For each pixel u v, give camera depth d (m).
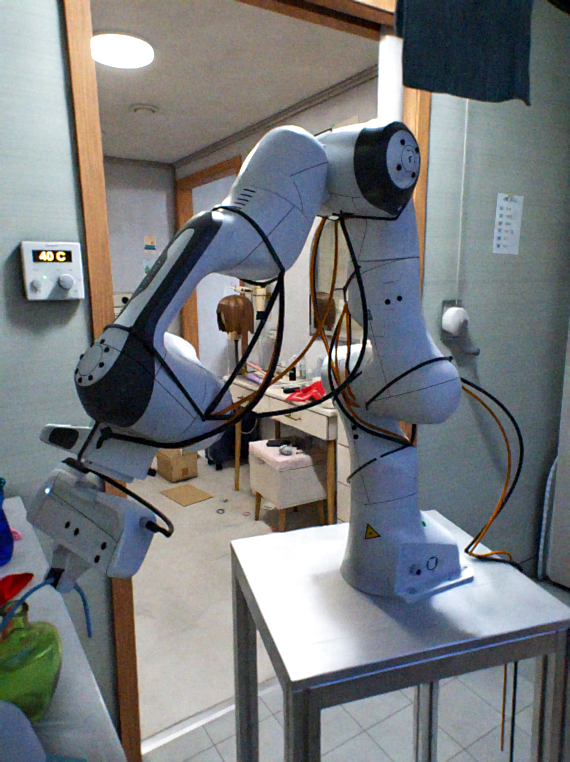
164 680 1.885
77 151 1.224
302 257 3.312
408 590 0.880
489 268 2.022
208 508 3.243
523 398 2.255
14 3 1.129
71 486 0.675
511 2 1.004
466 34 0.980
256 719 1.106
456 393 0.788
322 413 2.529
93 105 1.221
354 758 1.581
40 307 1.233
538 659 0.866
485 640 0.784
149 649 2.039
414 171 0.694
